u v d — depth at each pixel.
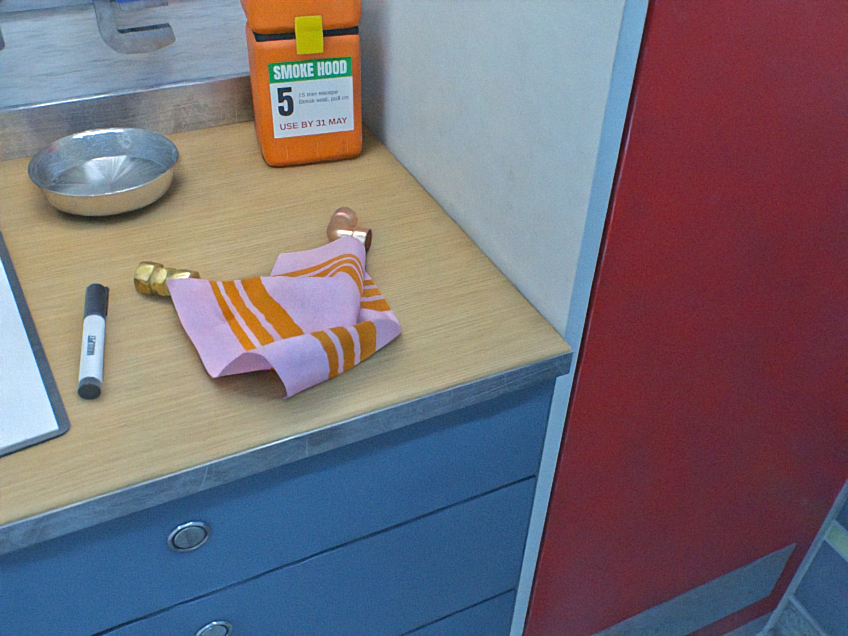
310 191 0.886
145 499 0.578
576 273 0.660
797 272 0.795
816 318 0.864
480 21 0.699
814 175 0.715
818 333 0.885
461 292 0.747
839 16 0.611
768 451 1.007
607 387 0.771
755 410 0.928
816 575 1.316
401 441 0.690
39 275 0.751
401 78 0.886
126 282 0.746
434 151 0.853
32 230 0.811
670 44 0.557
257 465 0.607
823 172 0.718
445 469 0.741
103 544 0.610
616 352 0.743
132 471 0.571
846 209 0.767
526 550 0.896
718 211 0.686
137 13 0.901
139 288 0.720
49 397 0.622
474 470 0.762
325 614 0.798
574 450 0.811
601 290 0.681
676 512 0.997
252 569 0.705
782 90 0.632
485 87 0.720
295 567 0.731
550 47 0.613
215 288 0.722
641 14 0.535
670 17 0.543
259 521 0.672
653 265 0.692
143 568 0.644
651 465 0.899
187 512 0.628
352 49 0.860
